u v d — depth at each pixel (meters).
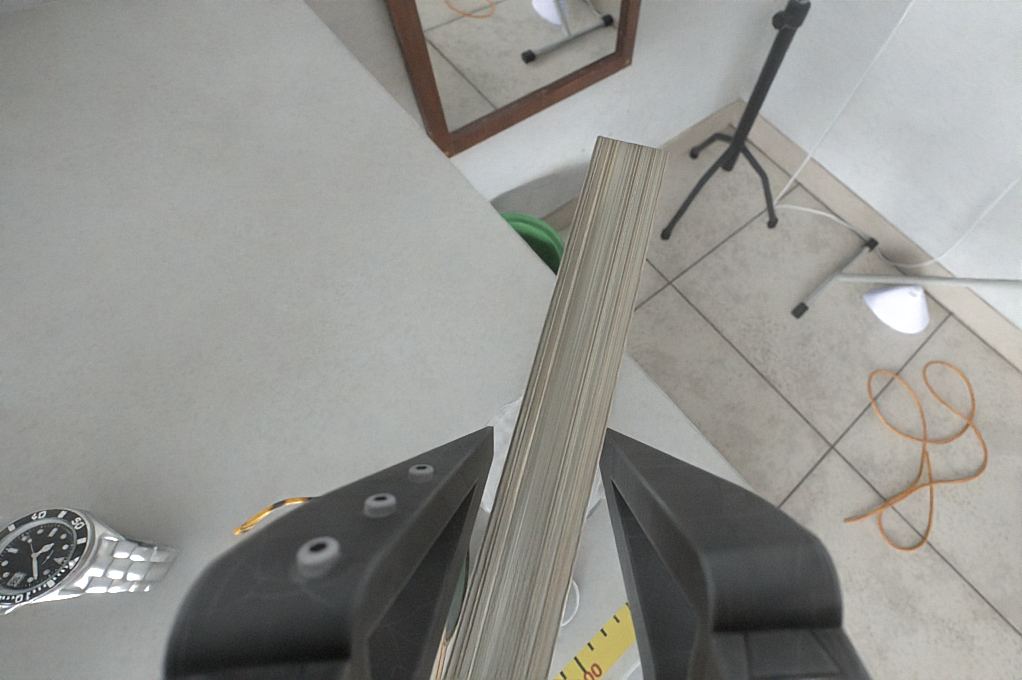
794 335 1.309
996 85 1.036
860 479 1.166
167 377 0.323
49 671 0.259
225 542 0.289
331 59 0.457
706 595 0.067
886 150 1.288
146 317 0.338
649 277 1.332
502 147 0.964
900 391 1.277
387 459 0.317
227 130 0.410
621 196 0.143
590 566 0.305
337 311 0.355
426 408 0.334
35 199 0.365
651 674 0.092
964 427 1.255
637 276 0.137
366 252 0.378
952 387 1.300
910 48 1.114
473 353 0.354
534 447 0.122
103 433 0.306
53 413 0.308
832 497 1.140
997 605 1.085
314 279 0.363
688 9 1.045
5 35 0.422
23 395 0.310
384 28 0.642
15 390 0.311
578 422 0.124
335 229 0.383
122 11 0.449
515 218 1.054
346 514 0.077
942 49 1.070
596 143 0.147
